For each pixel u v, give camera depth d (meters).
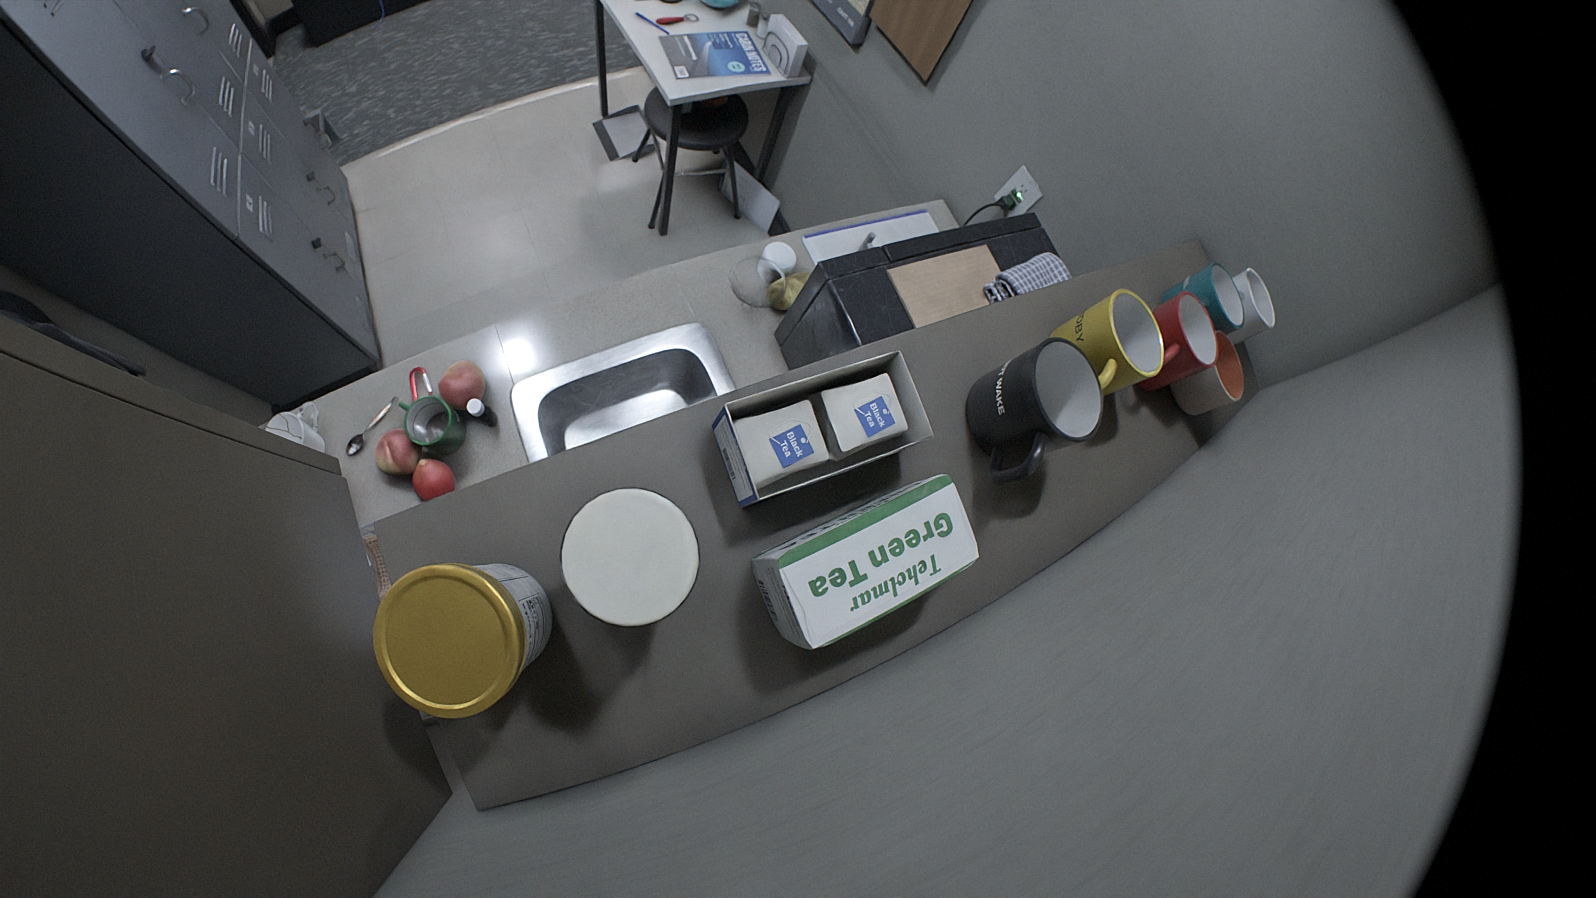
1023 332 0.429
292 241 1.274
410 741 0.396
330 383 1.800
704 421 0.415
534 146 2.067
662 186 1.709
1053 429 0.316
